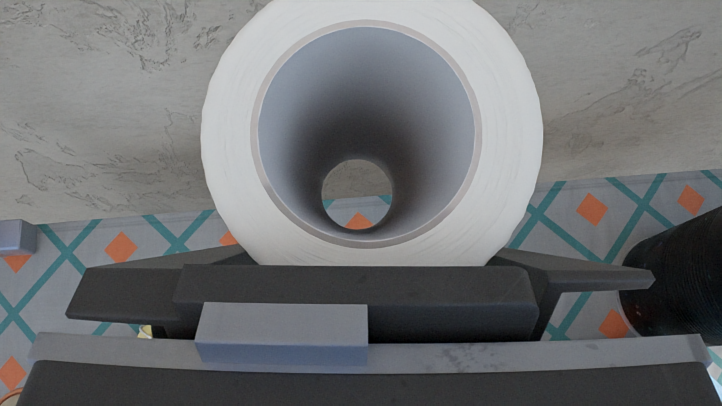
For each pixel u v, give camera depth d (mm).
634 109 539
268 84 94
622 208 436
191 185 660
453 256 93
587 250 425
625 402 61
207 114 94
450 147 118
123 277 77
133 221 429
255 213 93
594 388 63
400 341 74
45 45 340
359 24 95
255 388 63
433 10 95
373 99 150
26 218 730
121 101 433
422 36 95
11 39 326
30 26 317
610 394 62
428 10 95
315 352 64
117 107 442
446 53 95
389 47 104
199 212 431
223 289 70
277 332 64
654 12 364
